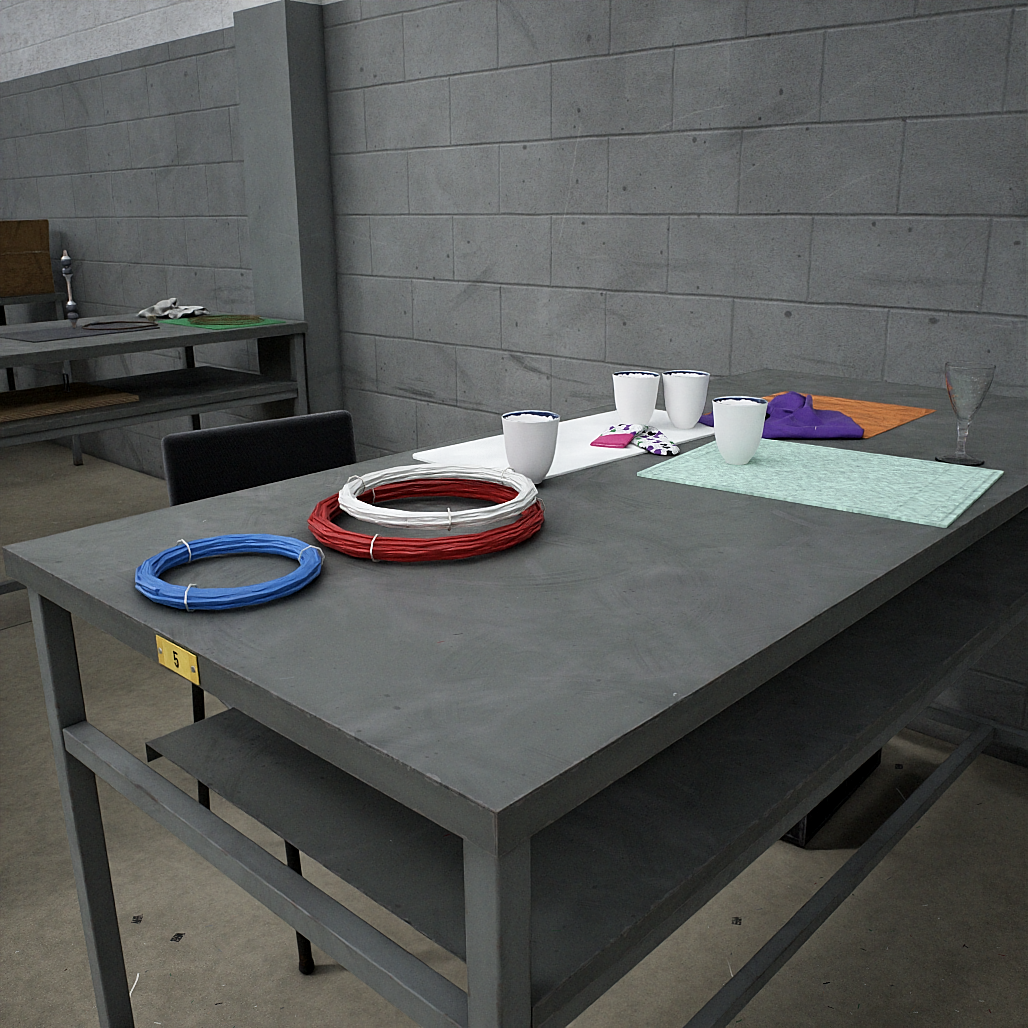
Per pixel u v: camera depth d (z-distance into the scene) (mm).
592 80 2669
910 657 1331
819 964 1693
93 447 5240
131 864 1972
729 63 2395
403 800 721
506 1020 732
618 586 1035
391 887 891
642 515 1270
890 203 2211
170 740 1141
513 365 3087
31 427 2860
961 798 2162
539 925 842
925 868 1935
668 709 787
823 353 2396
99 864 1292
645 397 1699
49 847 2025
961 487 1365
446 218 3145
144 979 1673
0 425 2838
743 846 970
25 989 1649
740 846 965
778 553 1128
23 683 2735
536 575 1069
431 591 1027
